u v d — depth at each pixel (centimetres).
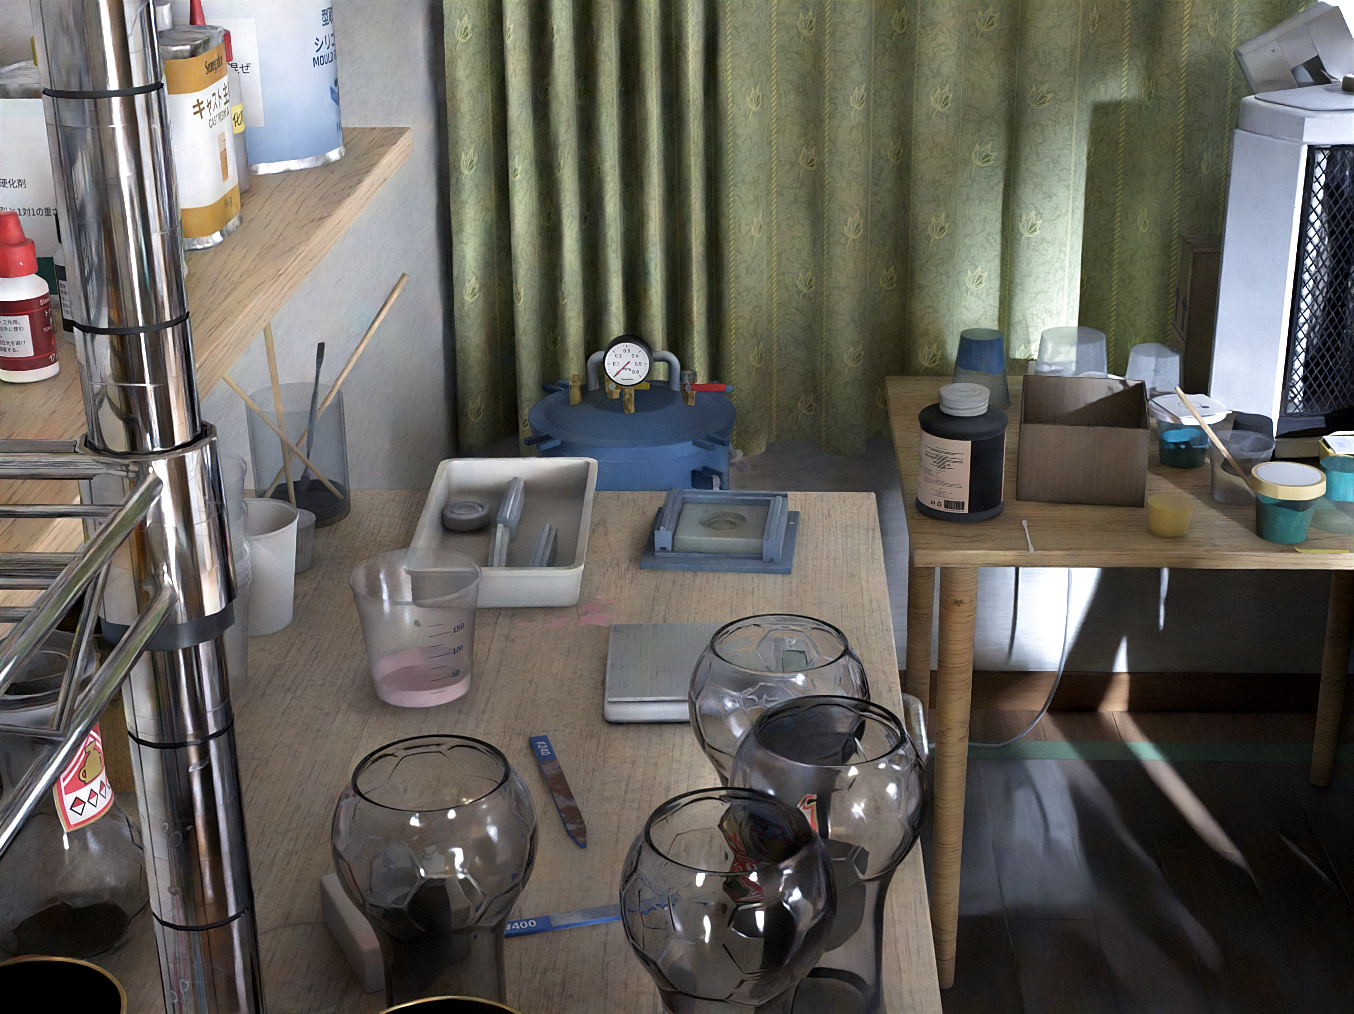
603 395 210.2
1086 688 269.1
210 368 87.0
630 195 243.1
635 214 244.2
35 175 91.2
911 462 210.5
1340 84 207.6
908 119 234.1
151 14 40.4
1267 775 253.6
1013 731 265.5
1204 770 255.0
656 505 143.8
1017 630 267.2
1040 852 237.1
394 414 216.5
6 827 33.6
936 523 194.4
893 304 245.6
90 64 39.7
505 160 242.5
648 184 234.1
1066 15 225.9
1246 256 205.7
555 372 252.0
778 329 246.6
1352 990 210.6
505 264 246.9
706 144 239.1
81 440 43.8
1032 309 239.3
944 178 233.8
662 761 108.3
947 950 209.3
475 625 125.0
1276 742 261.7
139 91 40.5
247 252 103.2
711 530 134.8
